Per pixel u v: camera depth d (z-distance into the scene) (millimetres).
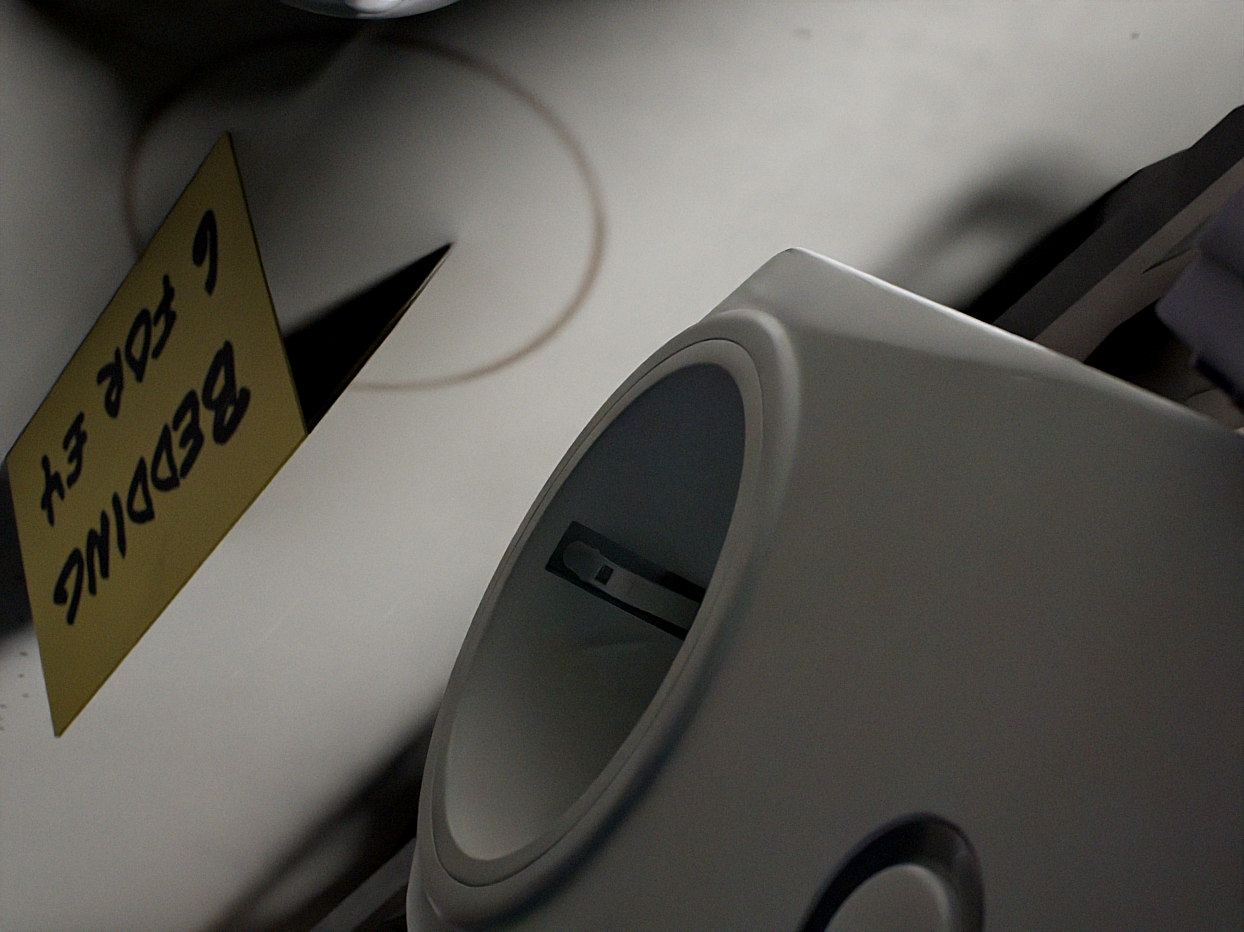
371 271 448
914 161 424
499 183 429
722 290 451
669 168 426
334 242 442
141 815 611
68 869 635
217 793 602
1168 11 396
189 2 396
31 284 452
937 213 434
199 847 624
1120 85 409
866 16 397
